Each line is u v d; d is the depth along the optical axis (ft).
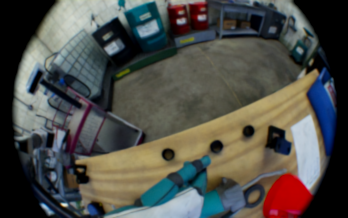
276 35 4.531
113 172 0.831
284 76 3.688
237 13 4.908
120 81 5.975
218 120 0.837
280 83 3.624
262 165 0.588
